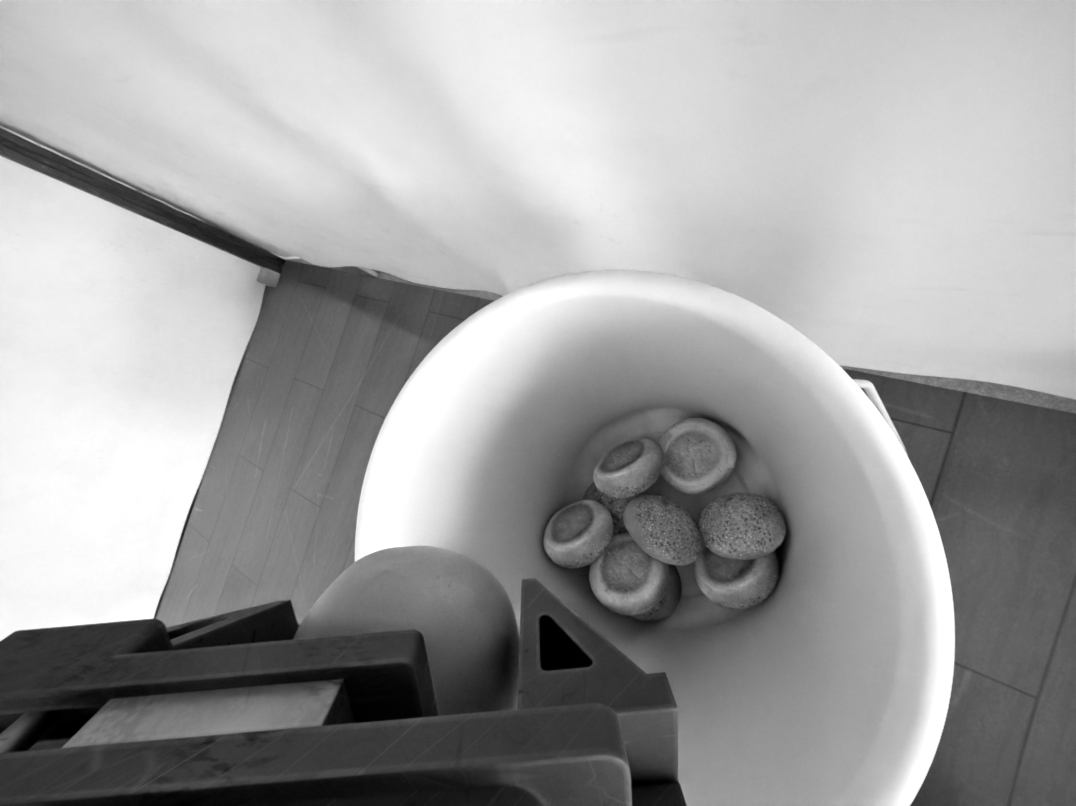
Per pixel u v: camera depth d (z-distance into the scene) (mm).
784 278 277
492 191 294
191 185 558
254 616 114
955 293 232
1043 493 333
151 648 85
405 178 317
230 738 61
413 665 72
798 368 182
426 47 178
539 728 59
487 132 223
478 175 278
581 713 60
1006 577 335
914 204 175
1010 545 337
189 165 483
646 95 177
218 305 818
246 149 366
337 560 666
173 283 752
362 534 278
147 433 781
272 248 835
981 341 282
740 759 218
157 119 359
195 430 844
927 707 146
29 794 57
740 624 376
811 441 215
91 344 692
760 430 323
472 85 192
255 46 219
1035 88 119
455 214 357
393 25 172
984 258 196
